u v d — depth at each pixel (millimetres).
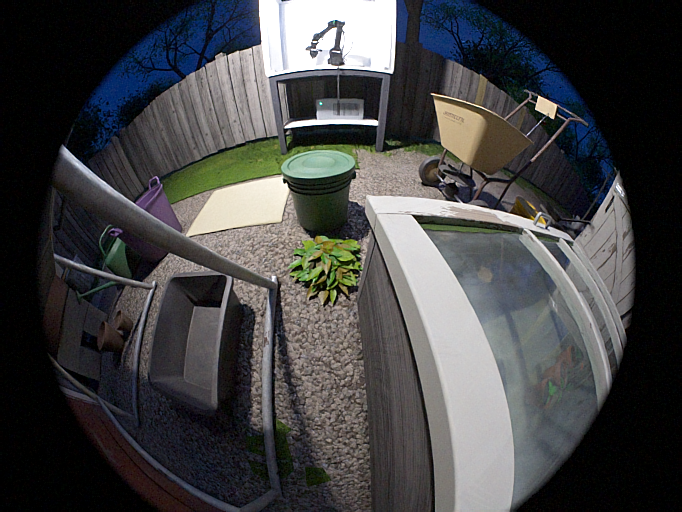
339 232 663
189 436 228
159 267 595
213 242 661
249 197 827
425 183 873
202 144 1317
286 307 504
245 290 530
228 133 1317
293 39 512
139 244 459
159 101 539
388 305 207
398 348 169
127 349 335
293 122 1098
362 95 1143
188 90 653
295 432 305
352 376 394
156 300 494
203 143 1311
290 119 1238
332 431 309
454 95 929
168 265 599
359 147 1244
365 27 403
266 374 365
